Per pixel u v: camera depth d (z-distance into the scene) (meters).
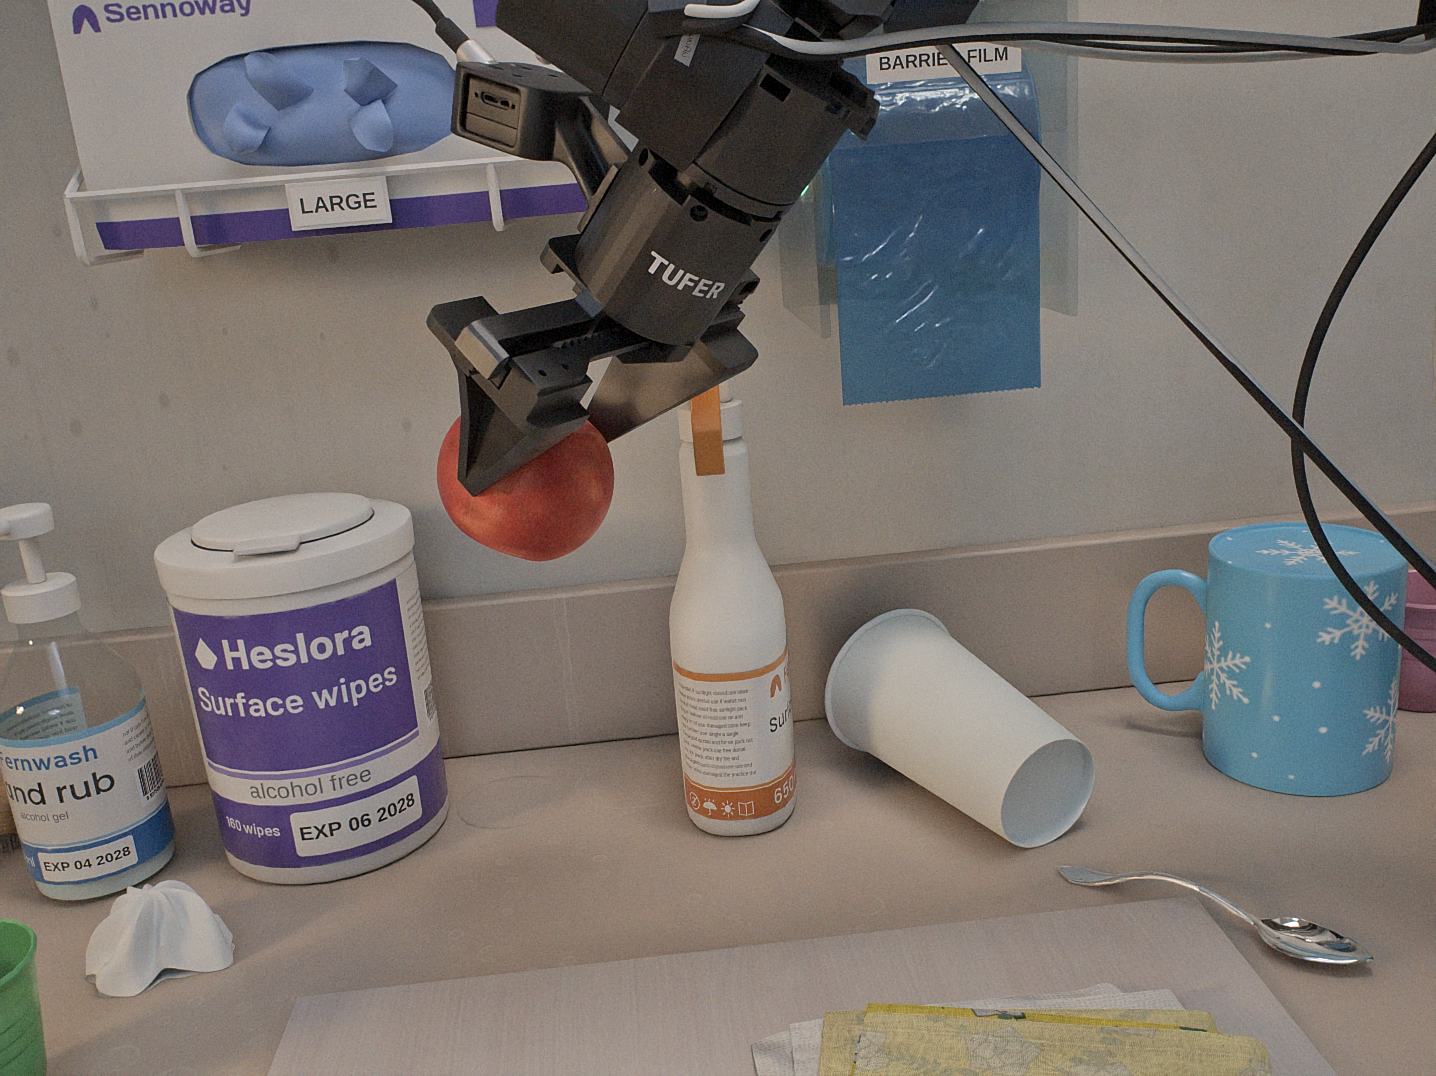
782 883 0.614
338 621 0.615
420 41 0.599
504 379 0.423
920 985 0.525
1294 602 0.626
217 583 0.597
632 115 0.404
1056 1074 0.444
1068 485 0.779
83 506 0.739
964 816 0.661
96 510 0.740
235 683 0.614
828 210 0.602
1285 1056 0.468
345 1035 0.524
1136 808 0.655
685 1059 0.493
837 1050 0.470
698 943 0.572
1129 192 0.732
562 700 0.773
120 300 0.709
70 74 0.592
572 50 0.396
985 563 0.768
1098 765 0.703
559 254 0.453
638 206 0.426
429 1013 0.534
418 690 0.664
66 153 0.685
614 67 0.396
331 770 0.631
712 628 0.630
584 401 0.743
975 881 0.602
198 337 0.717
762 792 0.650
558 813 0.700
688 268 0.432
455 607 0.752
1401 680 0.730
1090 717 0.762
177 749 0.764
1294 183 0.737
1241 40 0.437
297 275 0.712
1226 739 0.674
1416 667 0.722
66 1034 0.545
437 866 0.656
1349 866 0.589
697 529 0.642
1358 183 0.740
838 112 0.402
